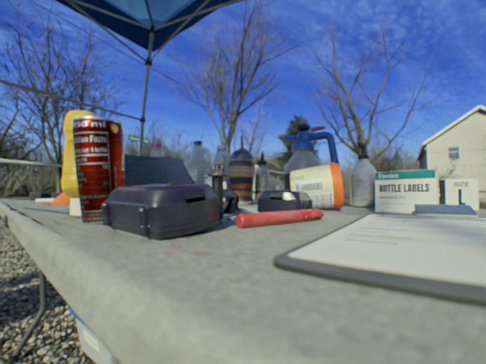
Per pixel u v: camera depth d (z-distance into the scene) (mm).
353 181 623
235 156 727
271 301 71
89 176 210
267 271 101
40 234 172
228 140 9642
